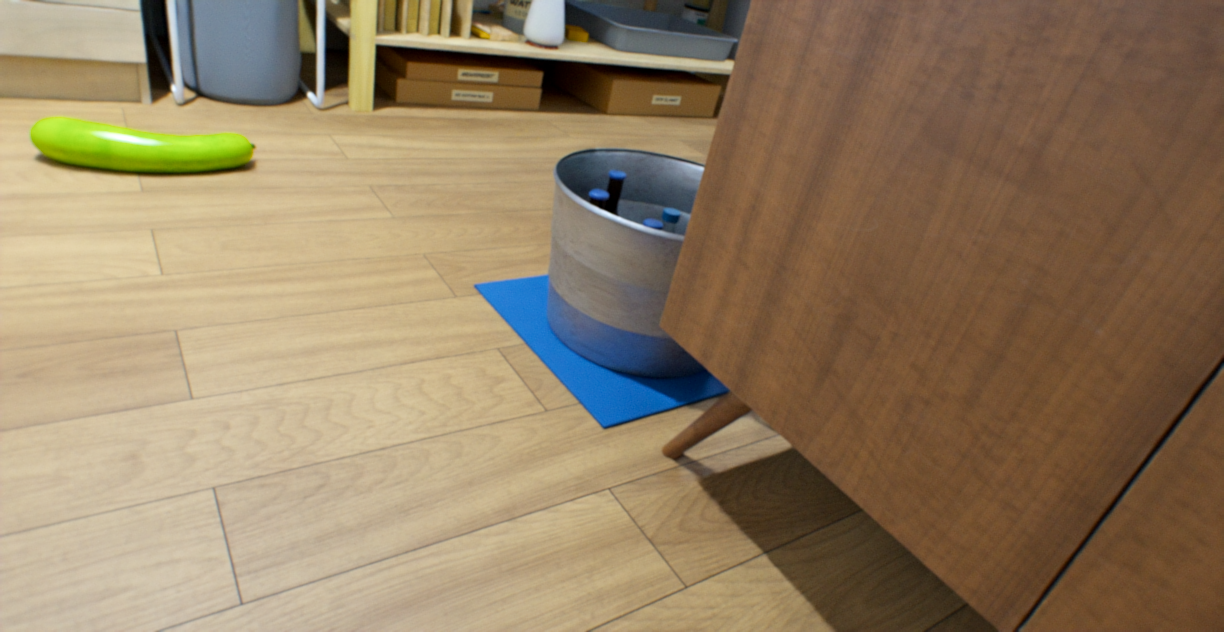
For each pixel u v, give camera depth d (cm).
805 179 64.8
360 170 159.1
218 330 99.6
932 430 57.6
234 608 65.1
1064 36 46.4
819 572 83.9
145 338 94.9
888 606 81.5
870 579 84.6
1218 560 43.2
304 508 76.4
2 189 120.2
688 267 79.4
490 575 74.0
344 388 94.6
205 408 86.1
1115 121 44.7
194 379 90.1
